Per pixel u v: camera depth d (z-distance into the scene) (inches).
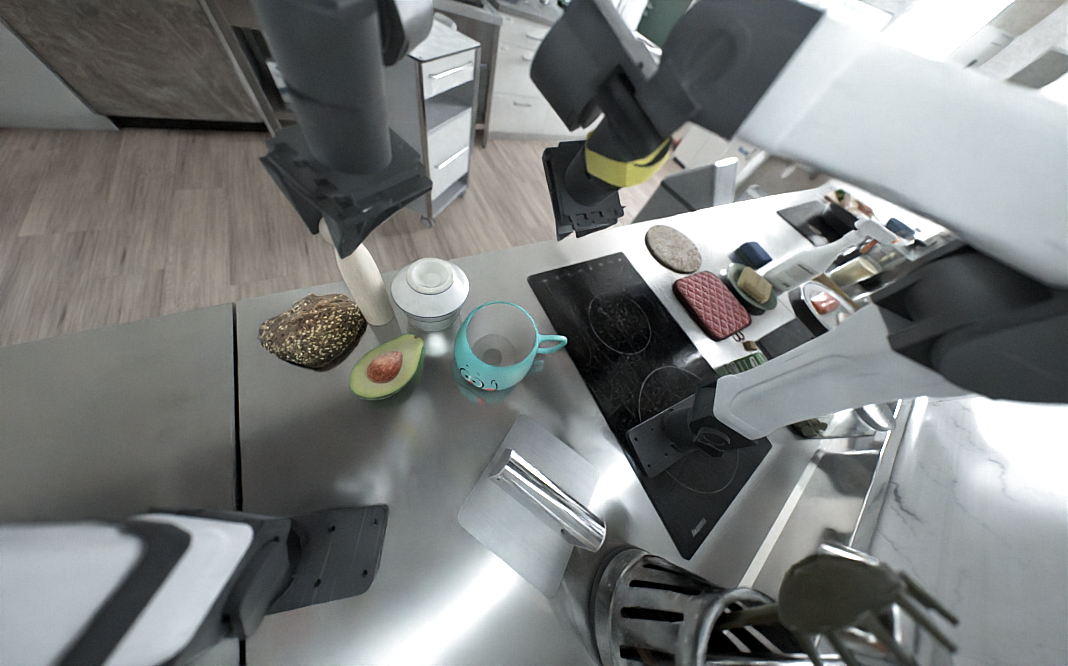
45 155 47.16
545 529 13.31
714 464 17.81
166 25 45.82
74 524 4.54
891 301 8.30
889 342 7.47
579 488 14.73
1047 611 9.29
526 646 11.10
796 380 9.96
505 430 15.29
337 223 8.18
